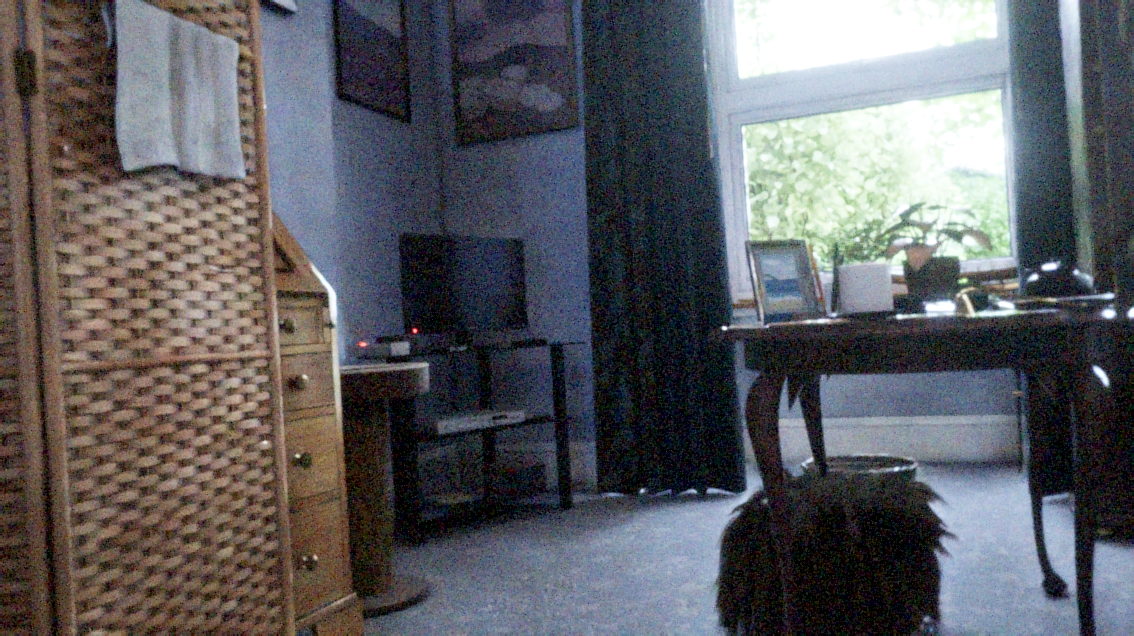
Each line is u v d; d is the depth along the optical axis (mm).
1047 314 1253
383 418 2215
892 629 1564
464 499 2940
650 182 3413
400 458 3039
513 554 2590
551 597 2149
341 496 1847
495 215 3723
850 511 1600
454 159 3794
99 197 1097
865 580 1575
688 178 3375
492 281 3201
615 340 3364
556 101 3592
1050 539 2401
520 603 2116
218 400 1278
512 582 2299
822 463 2105
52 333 1013
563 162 3604
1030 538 2424
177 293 1215
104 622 1065
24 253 999
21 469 1001
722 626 1711
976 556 2281
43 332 1010
